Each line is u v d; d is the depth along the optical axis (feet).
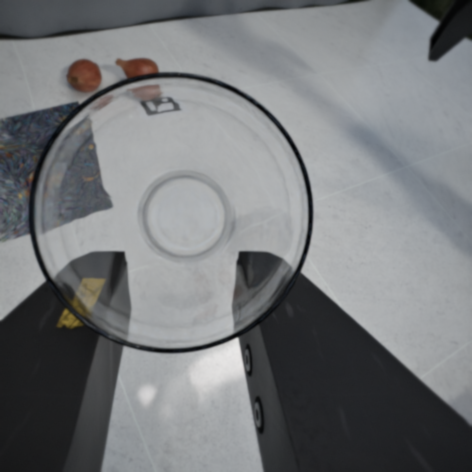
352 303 1.194
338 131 1.672
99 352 0.224
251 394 0.270
